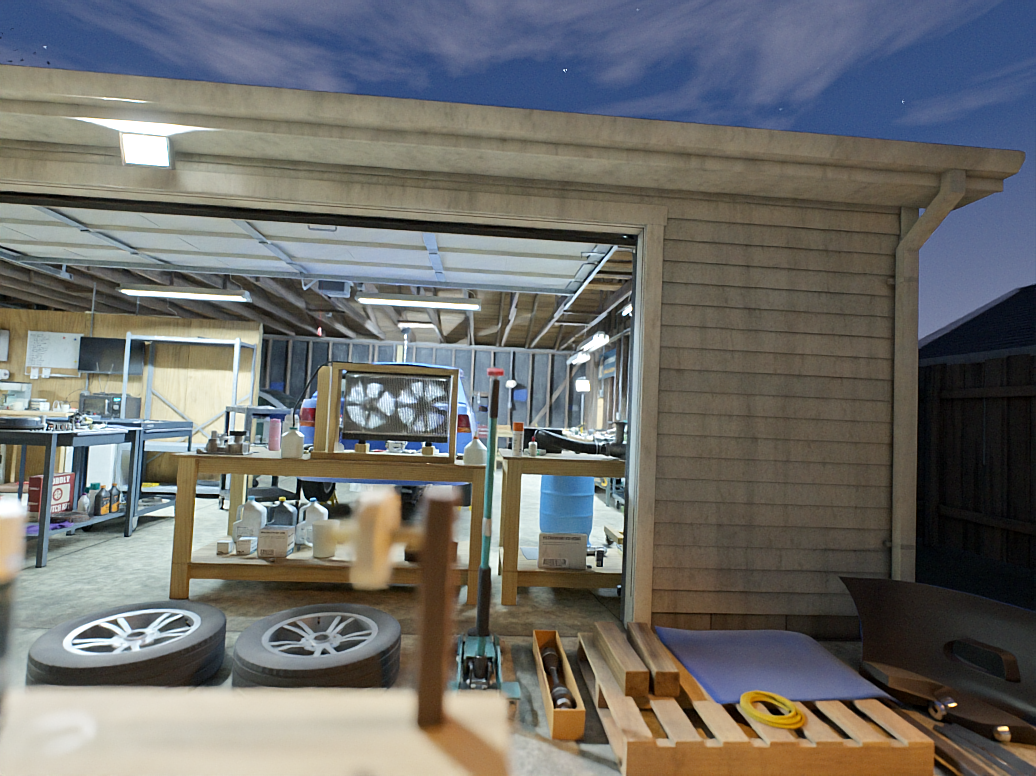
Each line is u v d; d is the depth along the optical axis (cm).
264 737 51.8
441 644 54.7
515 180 274.7
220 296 537.4
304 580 302.8
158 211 276.3
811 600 277.3
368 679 194.3
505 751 51.3
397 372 317.1
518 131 238.4
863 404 283.9
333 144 247.0
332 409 309.1
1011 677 211.5
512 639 260.2
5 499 542.6
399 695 60.5
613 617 294.9
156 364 640.5
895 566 275.4
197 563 295.5
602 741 181.3
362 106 231.1
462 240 368.2
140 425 430.4
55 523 367.9
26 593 291.5
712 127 241.5
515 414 1117.9
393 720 55.6
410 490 621.2
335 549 322.4
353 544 51.7
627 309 528.6
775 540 276.8
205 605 233.0
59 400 630.9
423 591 54.7
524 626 276.8
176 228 371.5
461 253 388.8
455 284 480.4
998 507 470.3
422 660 54.5
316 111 231.5
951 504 516.7
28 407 608.9
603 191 277.5
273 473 304.0
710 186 273.3
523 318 1018.1
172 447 591.3
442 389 329.4
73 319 635.8
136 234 387.6
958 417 513.7
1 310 630.4
